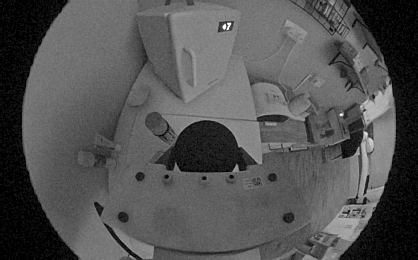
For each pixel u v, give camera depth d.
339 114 0.628
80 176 0.114
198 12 0.106
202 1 0.223
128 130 0.282
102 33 0.121
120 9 0.121
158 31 0.136
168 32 0.130
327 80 0.437
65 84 0.070
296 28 0.236
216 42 0.193
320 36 0.202
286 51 0.385
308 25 0.192
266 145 0.569
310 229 0.567
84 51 0.093
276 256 0.447
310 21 0.166
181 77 0.217
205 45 0.182
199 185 0.051
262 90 0.433
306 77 0.490
